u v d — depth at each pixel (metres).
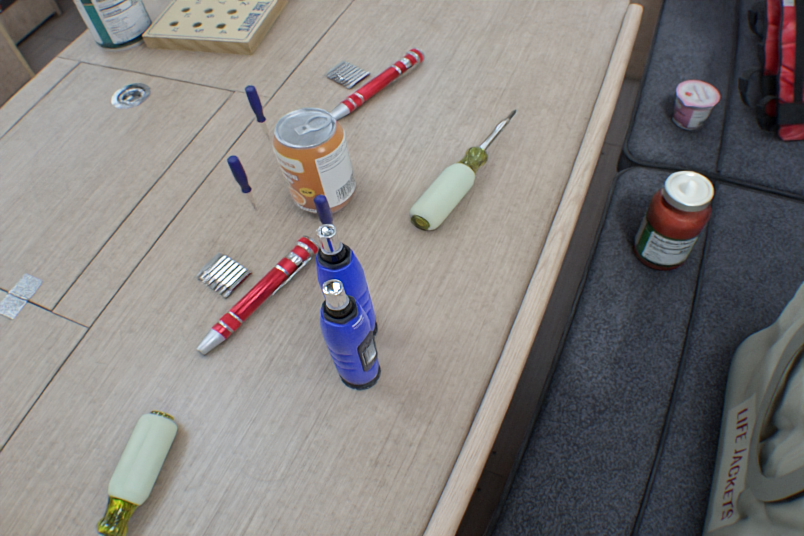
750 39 1.174
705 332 0.808
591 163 0.661
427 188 0.680
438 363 0.555
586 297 0.880
